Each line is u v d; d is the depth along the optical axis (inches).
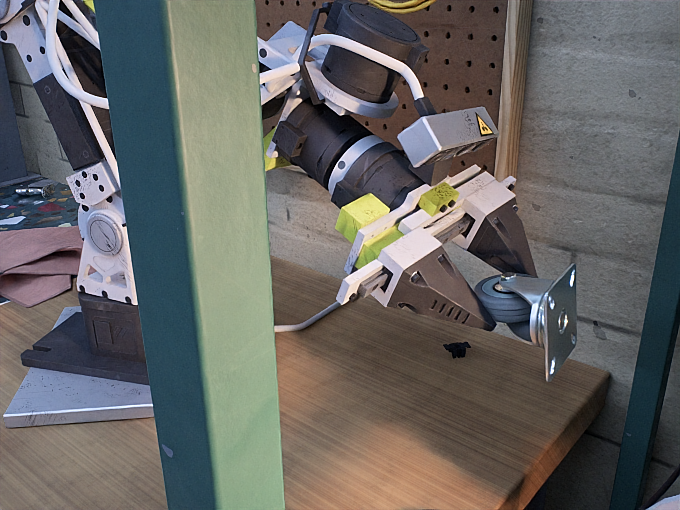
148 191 5.90
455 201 19.38
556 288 16.38
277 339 30.45
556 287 16.37
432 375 27.63
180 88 5.30
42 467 22.88
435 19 26.74
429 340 30.18
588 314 27.68
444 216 19.81
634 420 25.34
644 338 24.09
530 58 25.90
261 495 7.42
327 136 20.10
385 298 18.10
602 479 29.73
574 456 30.30
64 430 24.69
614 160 25.06
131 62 5.47
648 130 23.96
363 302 33.64
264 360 6.90
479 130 18.80
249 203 6.19
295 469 22.61
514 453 23.19
